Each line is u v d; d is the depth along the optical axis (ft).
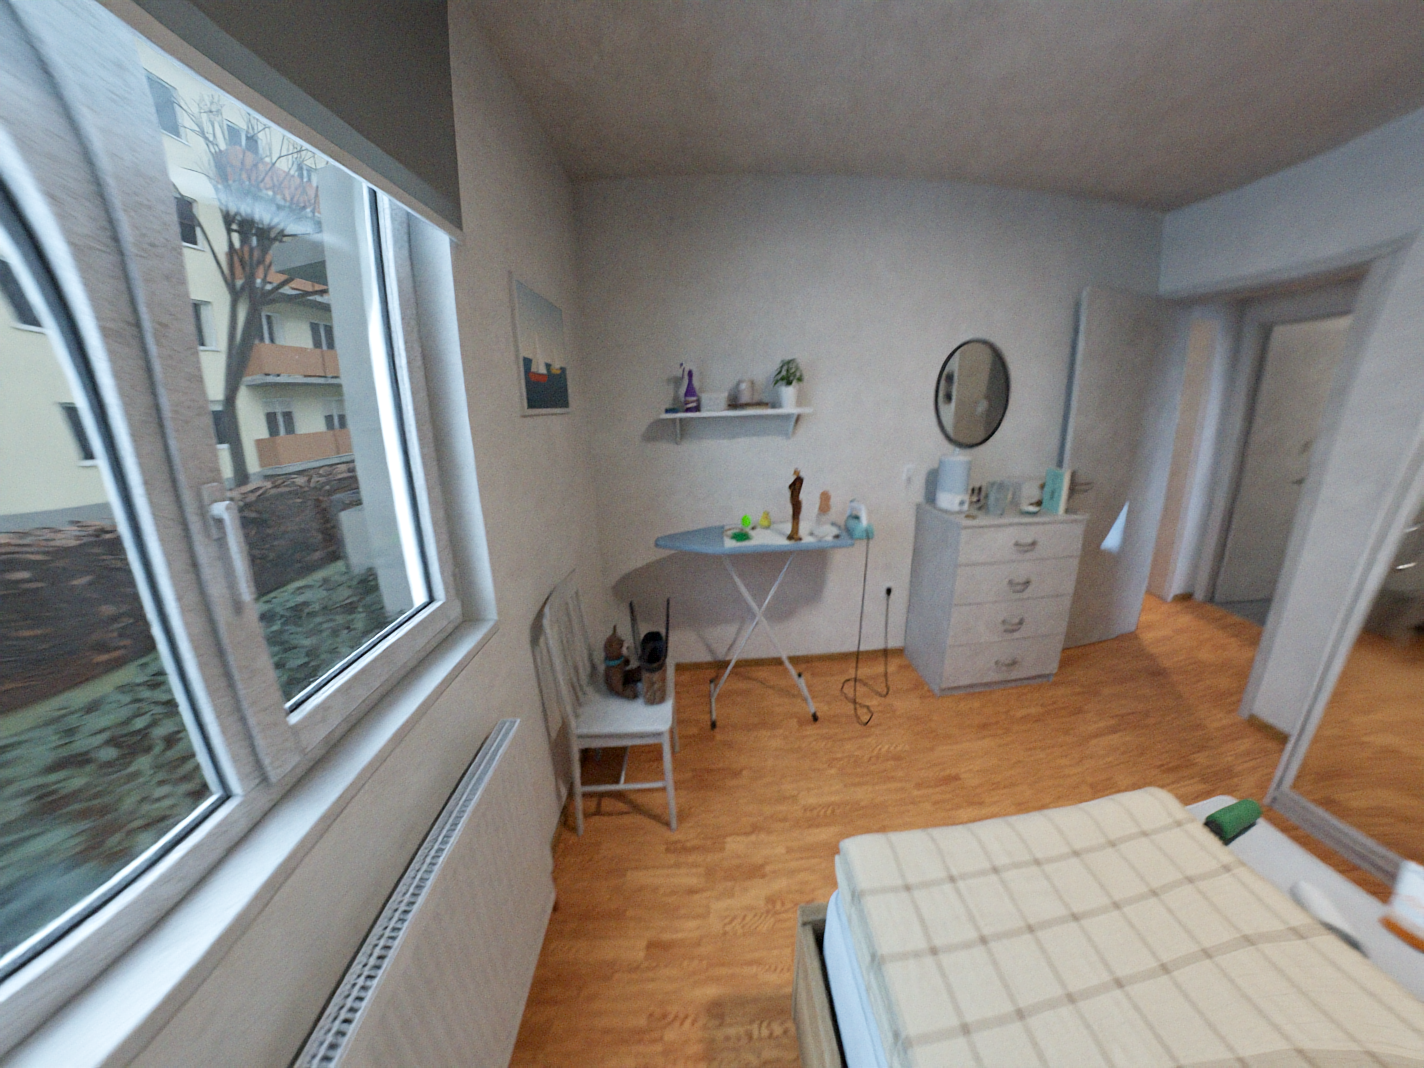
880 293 6.956
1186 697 6.367
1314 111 3.815
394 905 2.002
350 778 2.034
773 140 5.587
